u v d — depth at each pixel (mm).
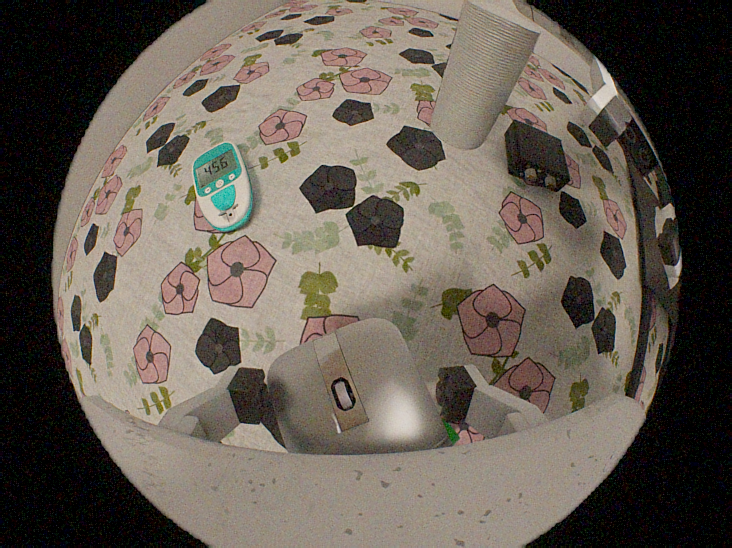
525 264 278
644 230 277
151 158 311
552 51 398
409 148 315
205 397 74
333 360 99
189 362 239
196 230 279
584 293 271
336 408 87
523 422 64
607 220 304
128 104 293
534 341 255
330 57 372
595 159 339
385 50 383
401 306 262
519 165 288
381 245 279
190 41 331
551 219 296
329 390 91
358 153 310
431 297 266
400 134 321
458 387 87
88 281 255
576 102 390
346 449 78
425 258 276
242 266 269
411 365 96
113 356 231
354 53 377
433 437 80
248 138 316
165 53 288
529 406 70
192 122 329
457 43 194
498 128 335
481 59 186
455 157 314
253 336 250
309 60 369
